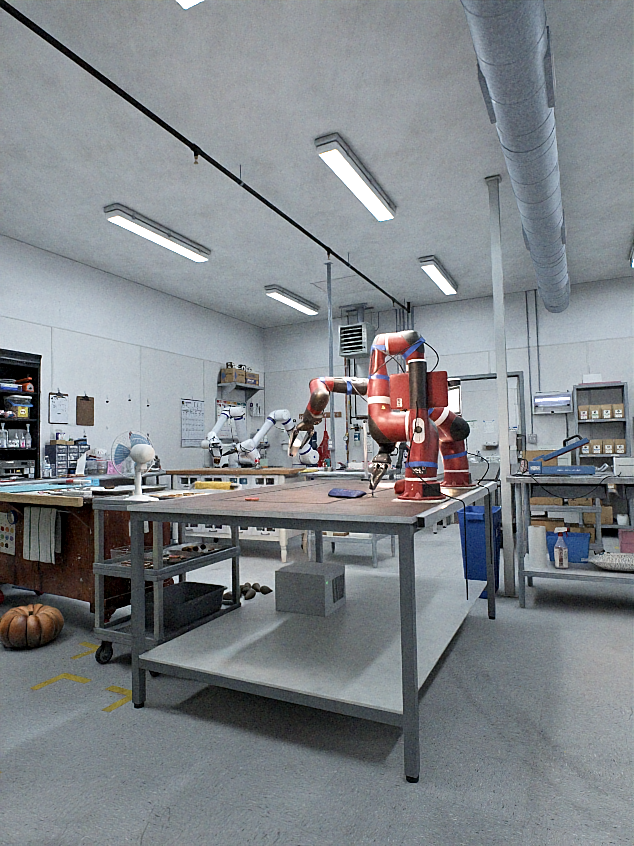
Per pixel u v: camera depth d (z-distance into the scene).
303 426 2.790
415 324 7.817
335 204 4.487
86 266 5.795
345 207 4.547
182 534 3.413
